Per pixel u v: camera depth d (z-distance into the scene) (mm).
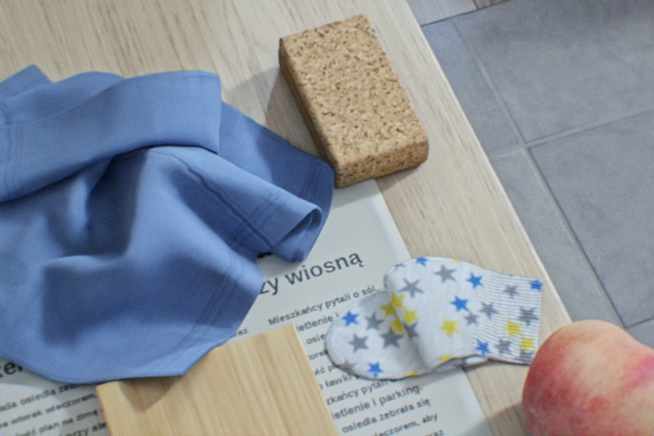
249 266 845
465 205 888
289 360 810
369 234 875
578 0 2084
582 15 2070
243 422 791
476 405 818
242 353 812
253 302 833
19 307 820
